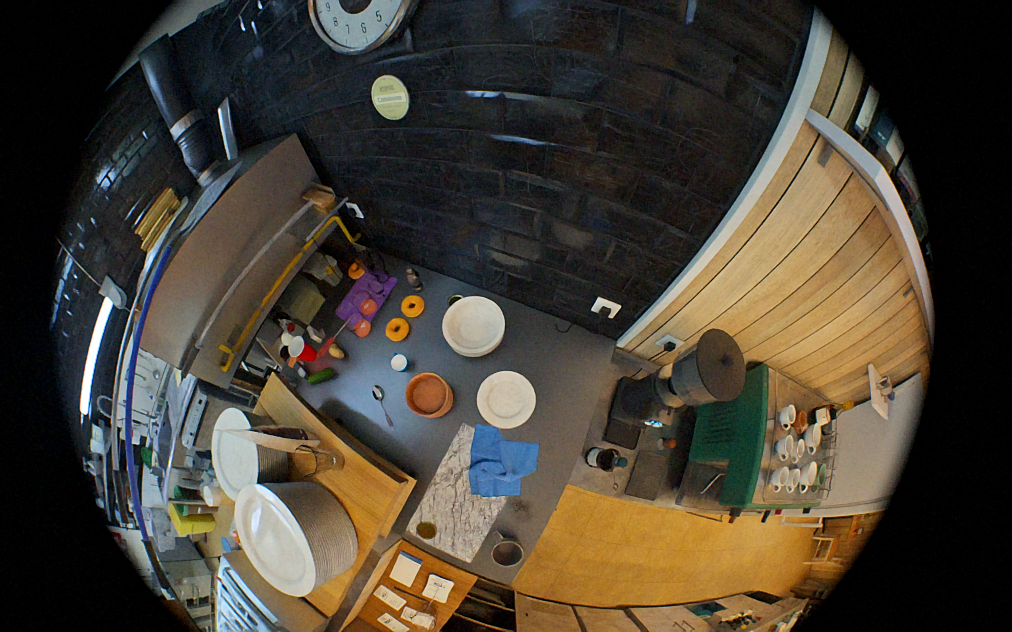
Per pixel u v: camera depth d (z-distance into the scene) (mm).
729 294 478
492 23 247
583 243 628
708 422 679
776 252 307
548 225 633
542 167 496
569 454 745
